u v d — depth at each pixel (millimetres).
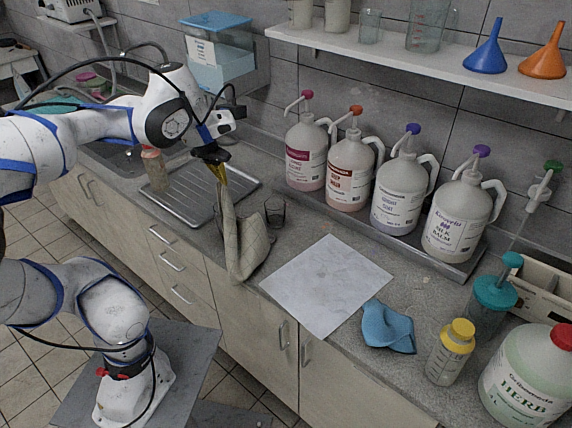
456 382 932
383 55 947
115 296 747
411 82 1145
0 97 3316
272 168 1646
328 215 1395
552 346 773
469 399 901
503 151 1075
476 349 996
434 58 924
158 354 973
